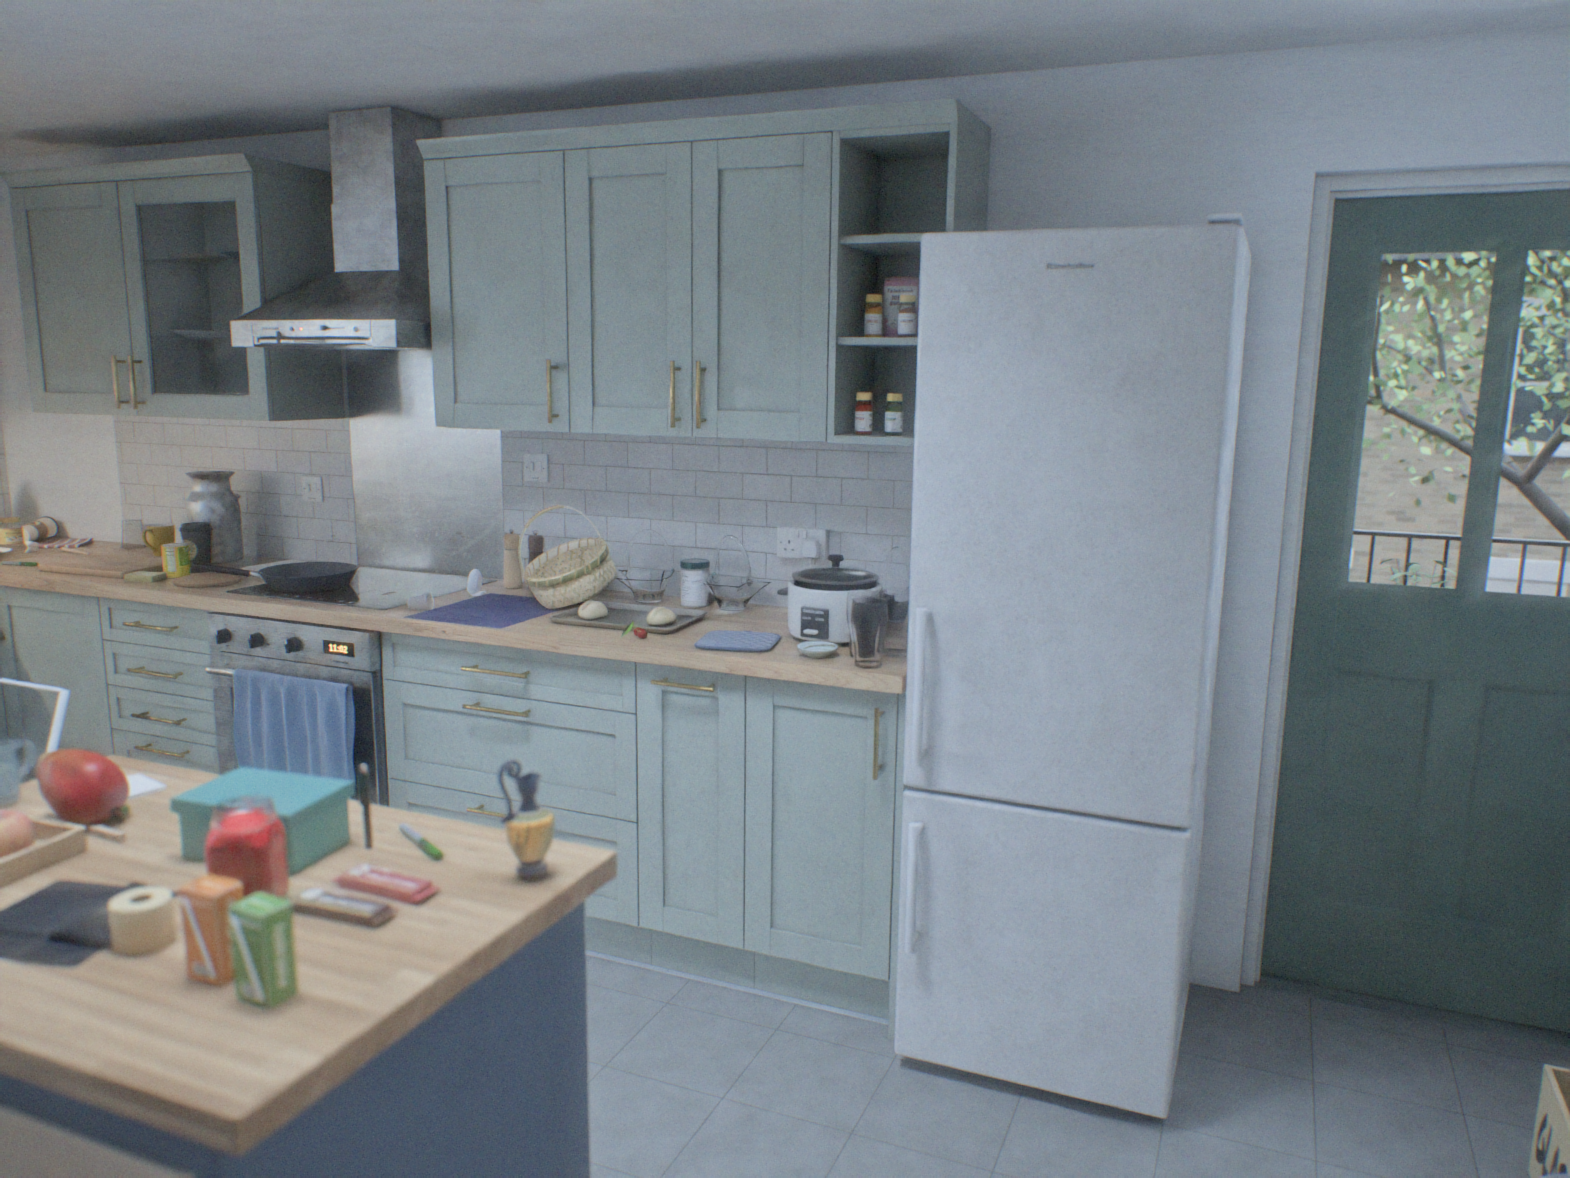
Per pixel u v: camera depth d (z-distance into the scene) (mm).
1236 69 2701
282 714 3277
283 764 3310
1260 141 2707
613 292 3057
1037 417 2319
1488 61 2514
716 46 2697
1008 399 2335
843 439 2873
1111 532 2302
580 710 3006
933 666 2491
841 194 2790
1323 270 2767
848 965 2829
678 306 2983
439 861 1605
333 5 2425
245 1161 1106
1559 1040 2849
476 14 2475
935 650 2484
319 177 3675
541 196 3082
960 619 2451
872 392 3122
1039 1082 2559
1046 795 2443
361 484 3891
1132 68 2785
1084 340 2260
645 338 3043
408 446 3789
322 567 3682
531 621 3124
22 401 4470
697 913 2975
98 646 3674
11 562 3875
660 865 2992
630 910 3052
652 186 2963
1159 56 2733
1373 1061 2758
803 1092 2612
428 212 3226
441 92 3186
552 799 3089
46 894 1488
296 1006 1239
